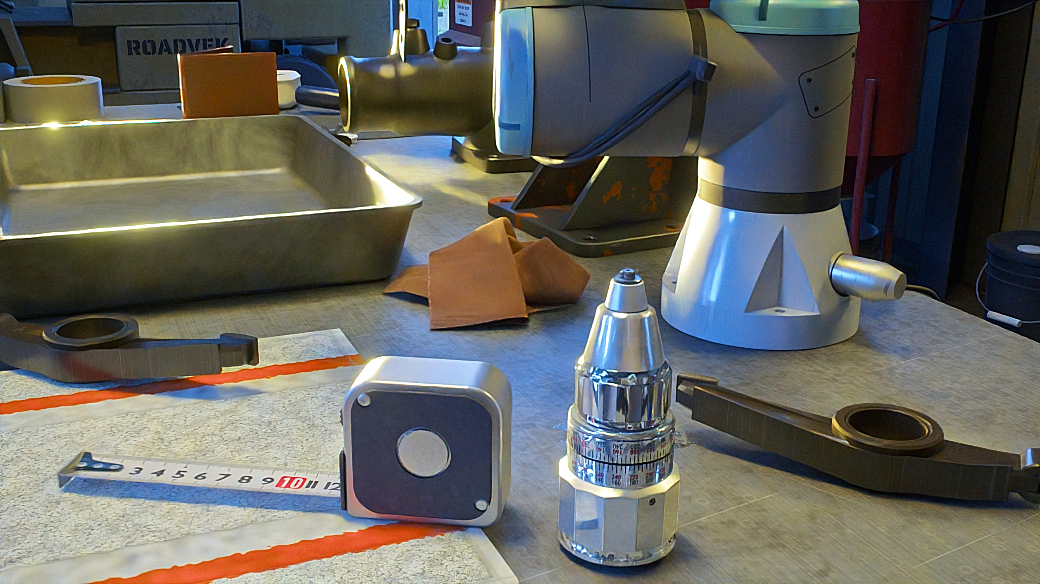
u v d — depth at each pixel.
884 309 0.751
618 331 0.418
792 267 0.671
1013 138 3.585
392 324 0.708
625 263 0.846
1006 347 0.684
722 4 0.655
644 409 0.421
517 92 0.637
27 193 1.026
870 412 0.534
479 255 0.756
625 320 0.417
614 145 0.652
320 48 6.024
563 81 0.636
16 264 0.683
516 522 0.473
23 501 0.476
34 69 5.193
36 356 0.598
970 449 0.507
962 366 0.653
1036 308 2.862
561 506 0.446
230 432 0.543
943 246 3.651
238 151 1.110
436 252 0.787
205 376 0.610
